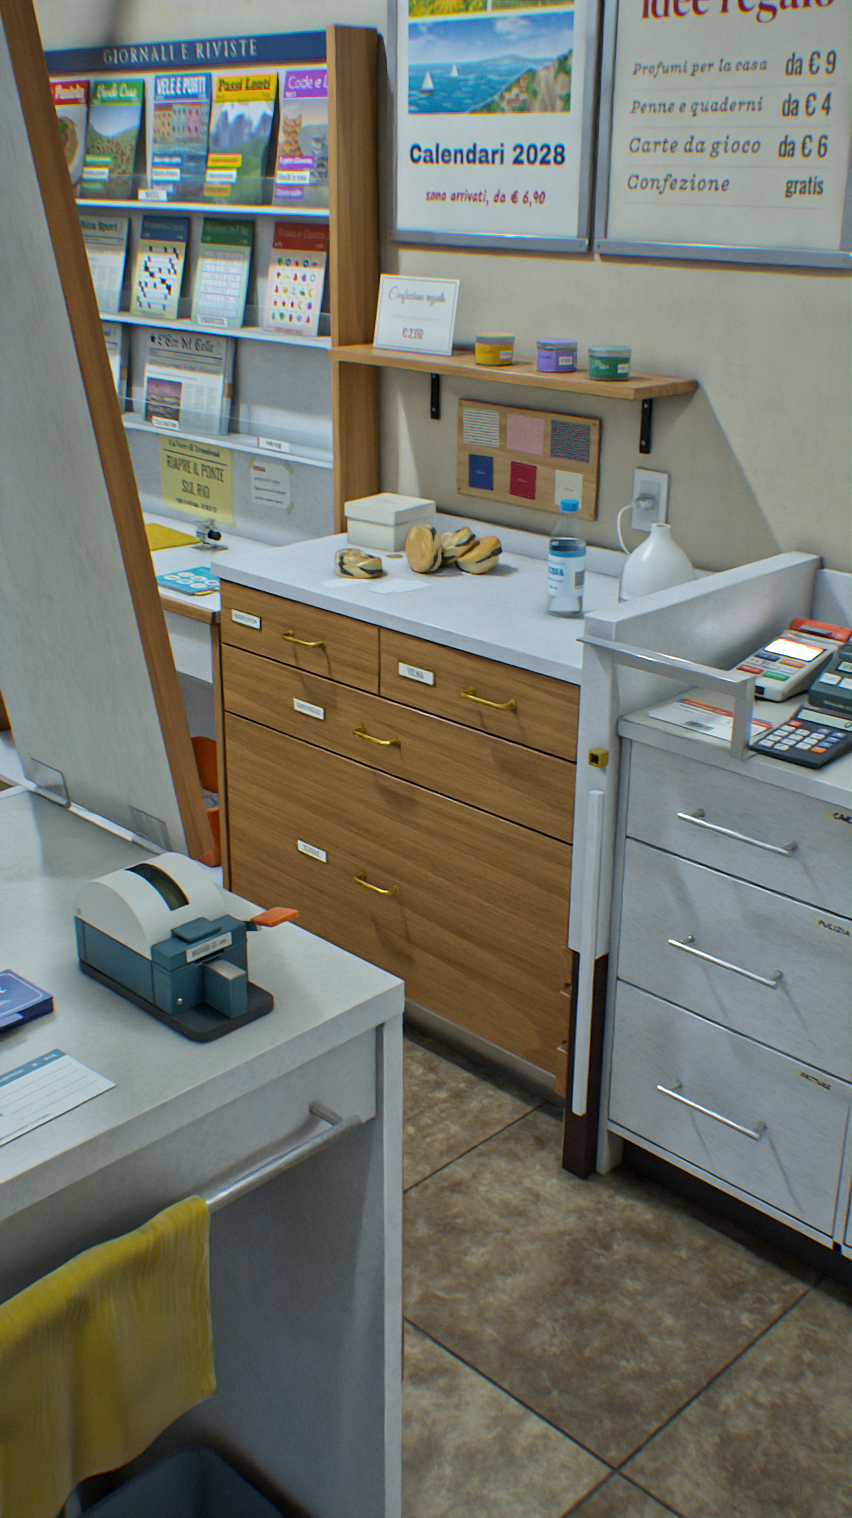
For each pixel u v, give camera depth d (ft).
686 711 7.772
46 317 4.045
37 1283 3.363
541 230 9.558
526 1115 9.273
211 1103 3.724
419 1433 6.928
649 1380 7.245
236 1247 5.040
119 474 4.211
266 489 12.055
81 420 4.140
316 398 11.368
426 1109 9.305
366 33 10.018
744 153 8.438
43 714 5.089
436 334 10.007
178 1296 3.646
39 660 4.939
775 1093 7.646
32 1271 3.497
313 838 10.087
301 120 10.628
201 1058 3.778
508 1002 9.132
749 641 8.429
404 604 9.147
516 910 8.873
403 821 9.388
